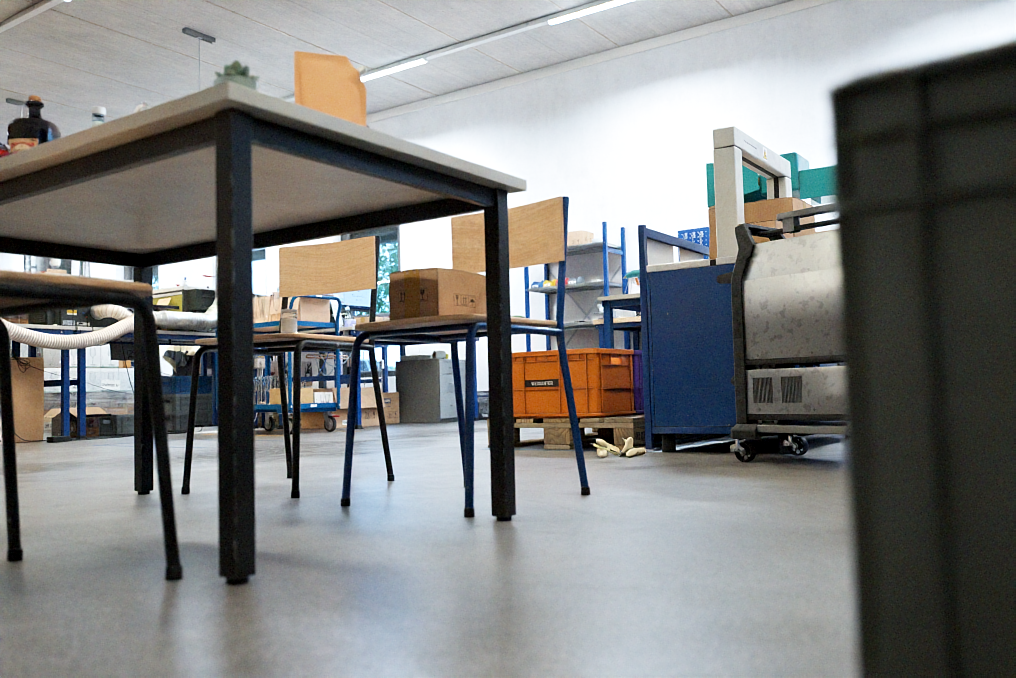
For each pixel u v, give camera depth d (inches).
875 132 16.71
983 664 15.83
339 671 35.06
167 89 368.70
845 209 17.15
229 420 52.12
